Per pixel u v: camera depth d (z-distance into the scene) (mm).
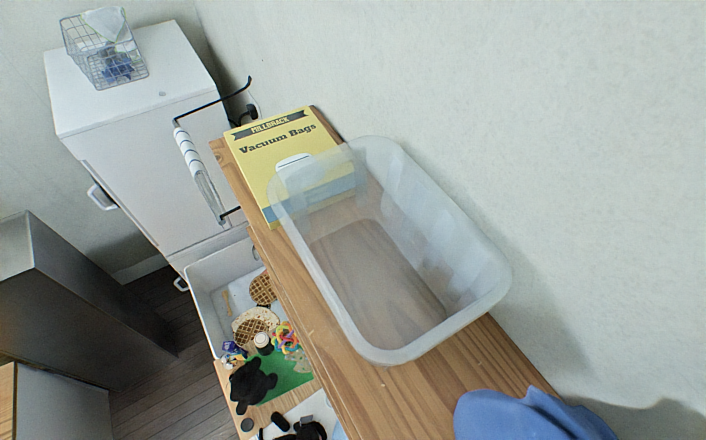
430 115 454
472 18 334
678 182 244
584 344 387
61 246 1597
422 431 440
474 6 327
